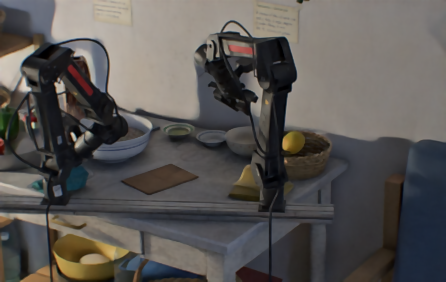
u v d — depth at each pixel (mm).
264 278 3795
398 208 3521
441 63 3385
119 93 4054
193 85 3877
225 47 3254
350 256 3763
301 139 3549
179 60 3874
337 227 3754
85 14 4023
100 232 3440
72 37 4086
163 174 3558
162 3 3838
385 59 3476
